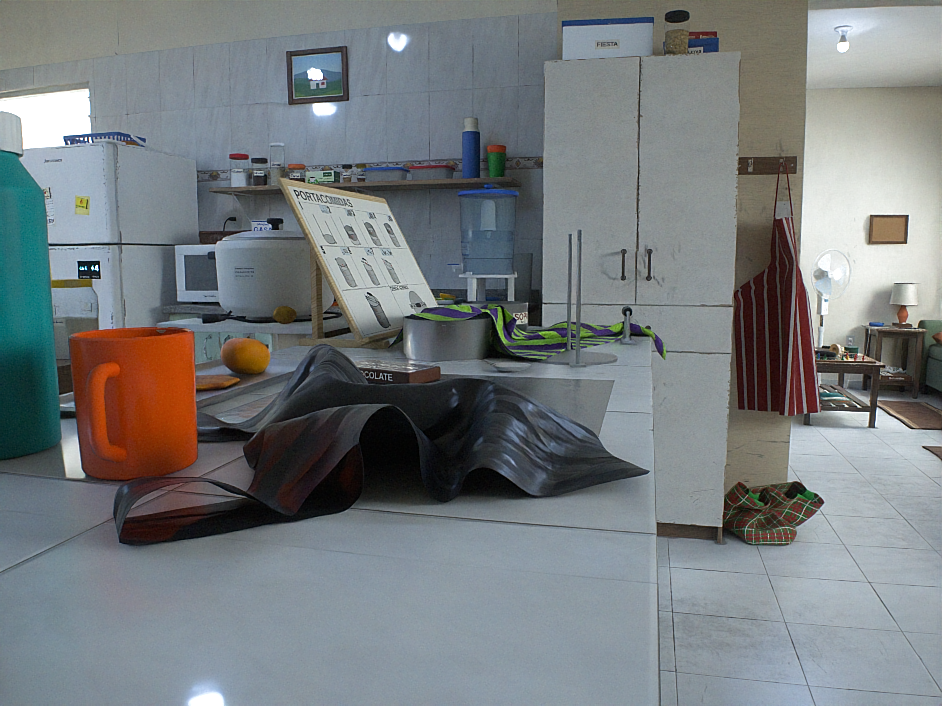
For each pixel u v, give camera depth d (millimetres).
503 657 254
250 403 714
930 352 5392
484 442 442
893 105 5508
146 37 3361
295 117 3228
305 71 3176
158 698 226
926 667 1772
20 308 501
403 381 814
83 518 388
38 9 3492
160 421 459
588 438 539
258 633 269
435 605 293
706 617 2074
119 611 284
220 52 3278
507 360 1027
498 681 239
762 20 2718
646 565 332
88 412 412
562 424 530
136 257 2916
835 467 3588
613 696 229
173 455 468
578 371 924
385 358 1049
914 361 5385
